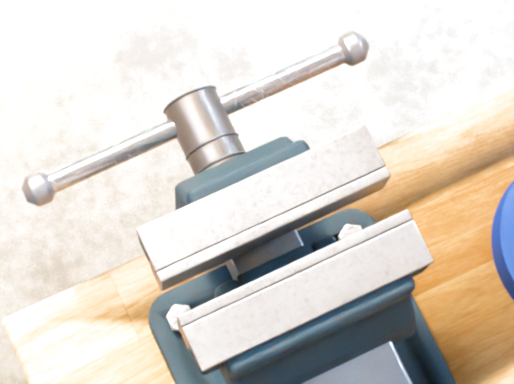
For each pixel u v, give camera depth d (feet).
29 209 5.804
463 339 2.781
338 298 2.318
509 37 6.055
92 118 5.899
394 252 2.338
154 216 5.819
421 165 2.855
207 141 2.623
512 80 6.013
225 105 2.674
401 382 2.462
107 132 5.888
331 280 2.324
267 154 2.387
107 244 5.786
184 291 2.732
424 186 2.845
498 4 6.085
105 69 5.948
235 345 2.294
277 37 6.010
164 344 2.708
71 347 2.745
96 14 5.999
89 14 5.998
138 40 5.982
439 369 2.720
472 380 2.764
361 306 2.328
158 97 5.931
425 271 2.808
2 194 5.813
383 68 6.000
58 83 5.926
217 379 2.698
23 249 5.767
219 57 5.980
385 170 2.368
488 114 2.884
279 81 2.689
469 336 2.783
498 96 2.893
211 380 2.697
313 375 2.446
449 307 2.794
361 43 2.702
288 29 6.020
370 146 2.376
